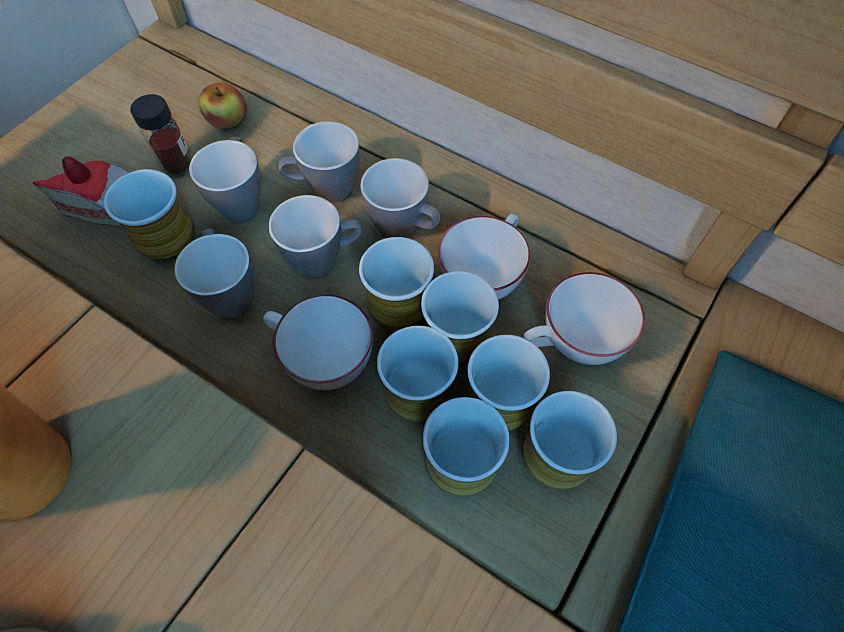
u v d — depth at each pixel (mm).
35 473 319
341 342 707
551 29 644
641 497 633
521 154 809
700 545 574
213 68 942
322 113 896
